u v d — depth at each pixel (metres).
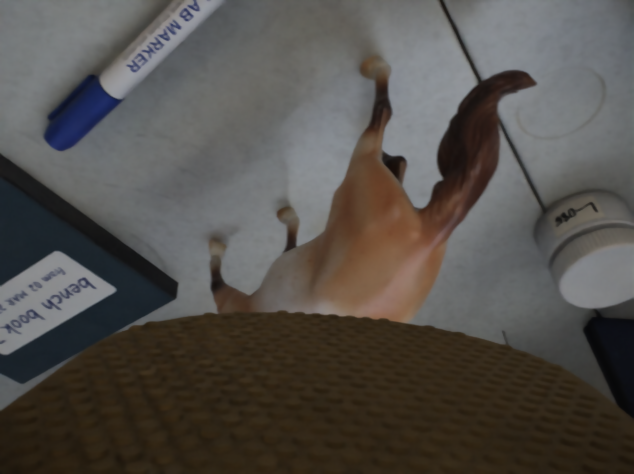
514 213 0.406
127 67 0.308
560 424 0.103
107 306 0.427
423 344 0.141
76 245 0.387
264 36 0.316
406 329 0.154
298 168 0.373
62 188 0.375
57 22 0.307
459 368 0.126
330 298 0.263
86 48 0.316
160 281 0.419
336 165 0.373
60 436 0.085
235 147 0.360
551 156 0.376
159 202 0.386
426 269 0.261
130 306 0.428
